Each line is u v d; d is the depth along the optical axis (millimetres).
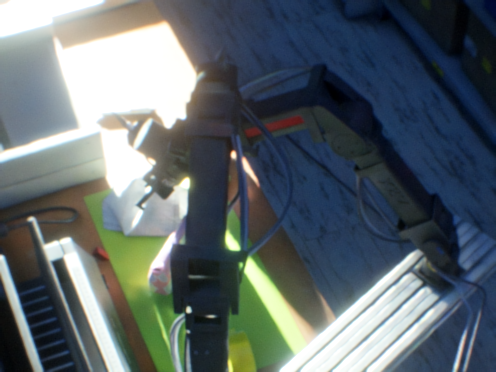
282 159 1494
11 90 2140
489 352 2961
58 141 1993
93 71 2305
